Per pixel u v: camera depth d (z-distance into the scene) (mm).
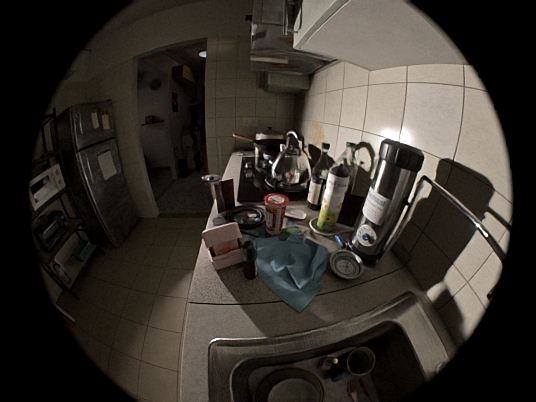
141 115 2769
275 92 1343
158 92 2605
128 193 1491
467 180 166
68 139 563
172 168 2914
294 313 267
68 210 827
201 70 3181
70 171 699
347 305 273
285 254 393
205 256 385
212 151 1563
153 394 264
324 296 299
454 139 185
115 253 1193
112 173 1170
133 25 566
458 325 106
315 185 557
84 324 405
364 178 573
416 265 309
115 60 745
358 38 219
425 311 203
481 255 114
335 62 589
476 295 95
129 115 1162
